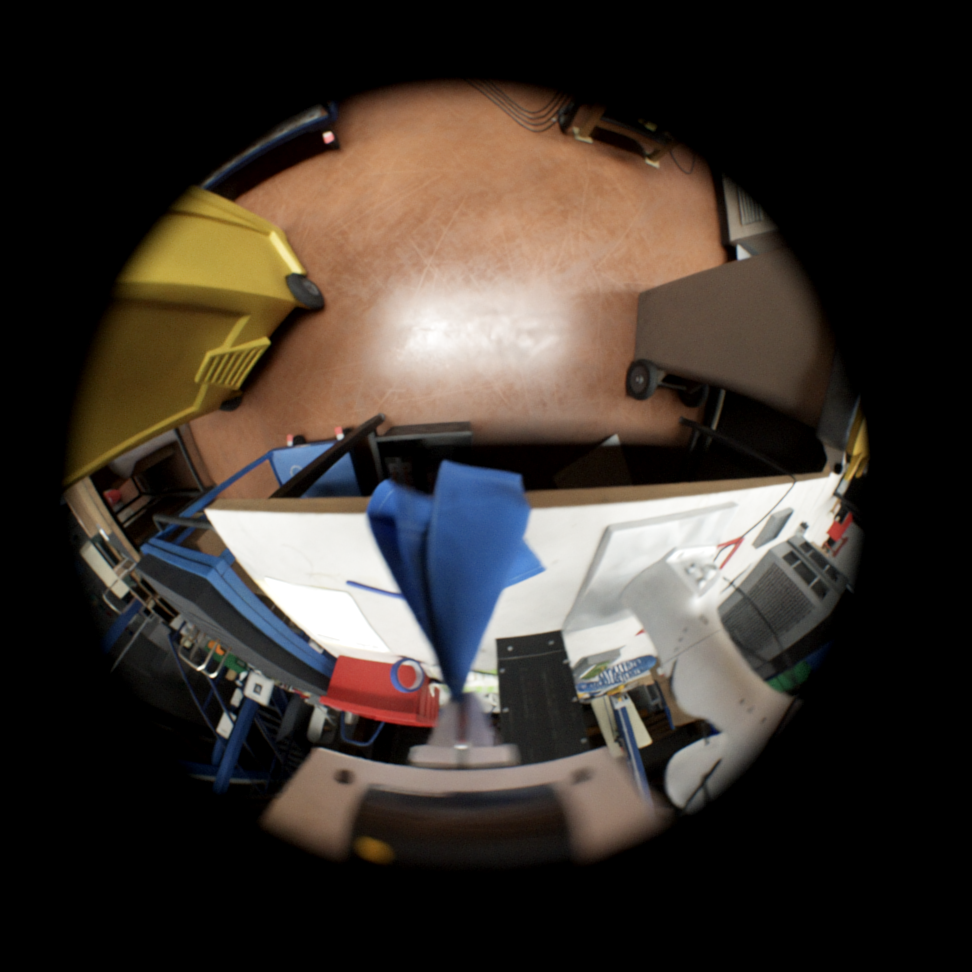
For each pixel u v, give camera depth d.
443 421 1.041
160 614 0.634
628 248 0.574
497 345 0.865
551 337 0.836
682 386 0.795
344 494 1.014
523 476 1.189
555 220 0.555
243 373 0.674
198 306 0.265
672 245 0.509
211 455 1.096
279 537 0.276
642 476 1.184
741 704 0.075
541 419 1.030
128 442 0.298
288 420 1.011
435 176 0.454
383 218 0.555
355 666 0.531
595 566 0.284
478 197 0.516
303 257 0.602
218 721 1.950
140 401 0.277
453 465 0.280
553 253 0.640
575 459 1.135
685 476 1.180
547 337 0.837
